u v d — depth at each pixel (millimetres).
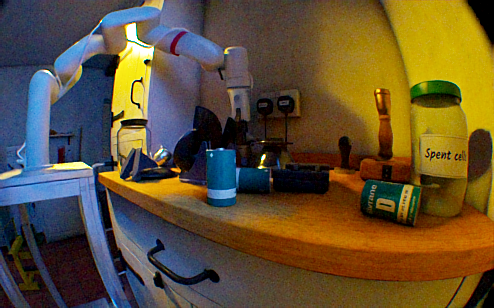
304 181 240
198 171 326
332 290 122
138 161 333
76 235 1486
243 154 598
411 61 253
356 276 93
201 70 788
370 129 422
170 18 595
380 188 123
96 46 377
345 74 443
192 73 746
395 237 89
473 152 76
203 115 298
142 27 394
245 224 149
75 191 287
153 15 371
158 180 353
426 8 81
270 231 135
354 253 95
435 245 58
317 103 513
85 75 1707
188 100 745
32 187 199
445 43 81
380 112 283
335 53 447
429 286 61
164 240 273
